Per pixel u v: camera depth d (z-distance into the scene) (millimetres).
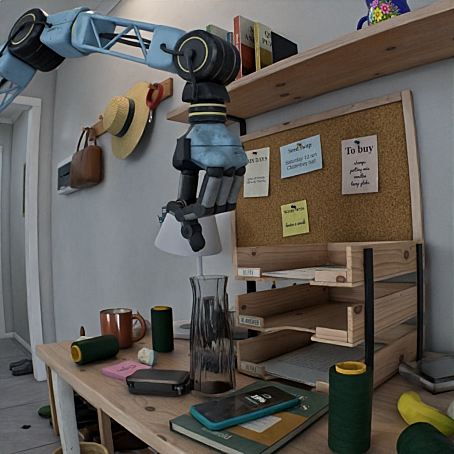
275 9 1139
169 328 896
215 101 564
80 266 2278
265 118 1176
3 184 3863
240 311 744
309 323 717
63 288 2527
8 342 3616
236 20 1020
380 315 627
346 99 967
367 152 914
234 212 1253
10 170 3920
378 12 735
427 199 818
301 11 1065
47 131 2725
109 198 1969
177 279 1516
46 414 1974
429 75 802
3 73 739
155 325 889
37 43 706
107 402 599
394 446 423
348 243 915
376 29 680
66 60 2608
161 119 1608
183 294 1487
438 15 595
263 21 1178
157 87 1557
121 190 1869
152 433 495
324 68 851
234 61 571
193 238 627
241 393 572
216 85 571
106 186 1999
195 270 1431
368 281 587
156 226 1628
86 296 2214
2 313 3773
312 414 506
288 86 962
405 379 644
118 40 660
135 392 634
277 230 1129
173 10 1565
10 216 3878
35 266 2620
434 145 802
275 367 723
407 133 833
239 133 1260
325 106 1015
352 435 408
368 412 414
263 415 507
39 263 2653
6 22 2078
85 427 1501
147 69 1709
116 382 691
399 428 467
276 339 813
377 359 617
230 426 480
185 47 540
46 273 2686
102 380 699
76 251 2327
